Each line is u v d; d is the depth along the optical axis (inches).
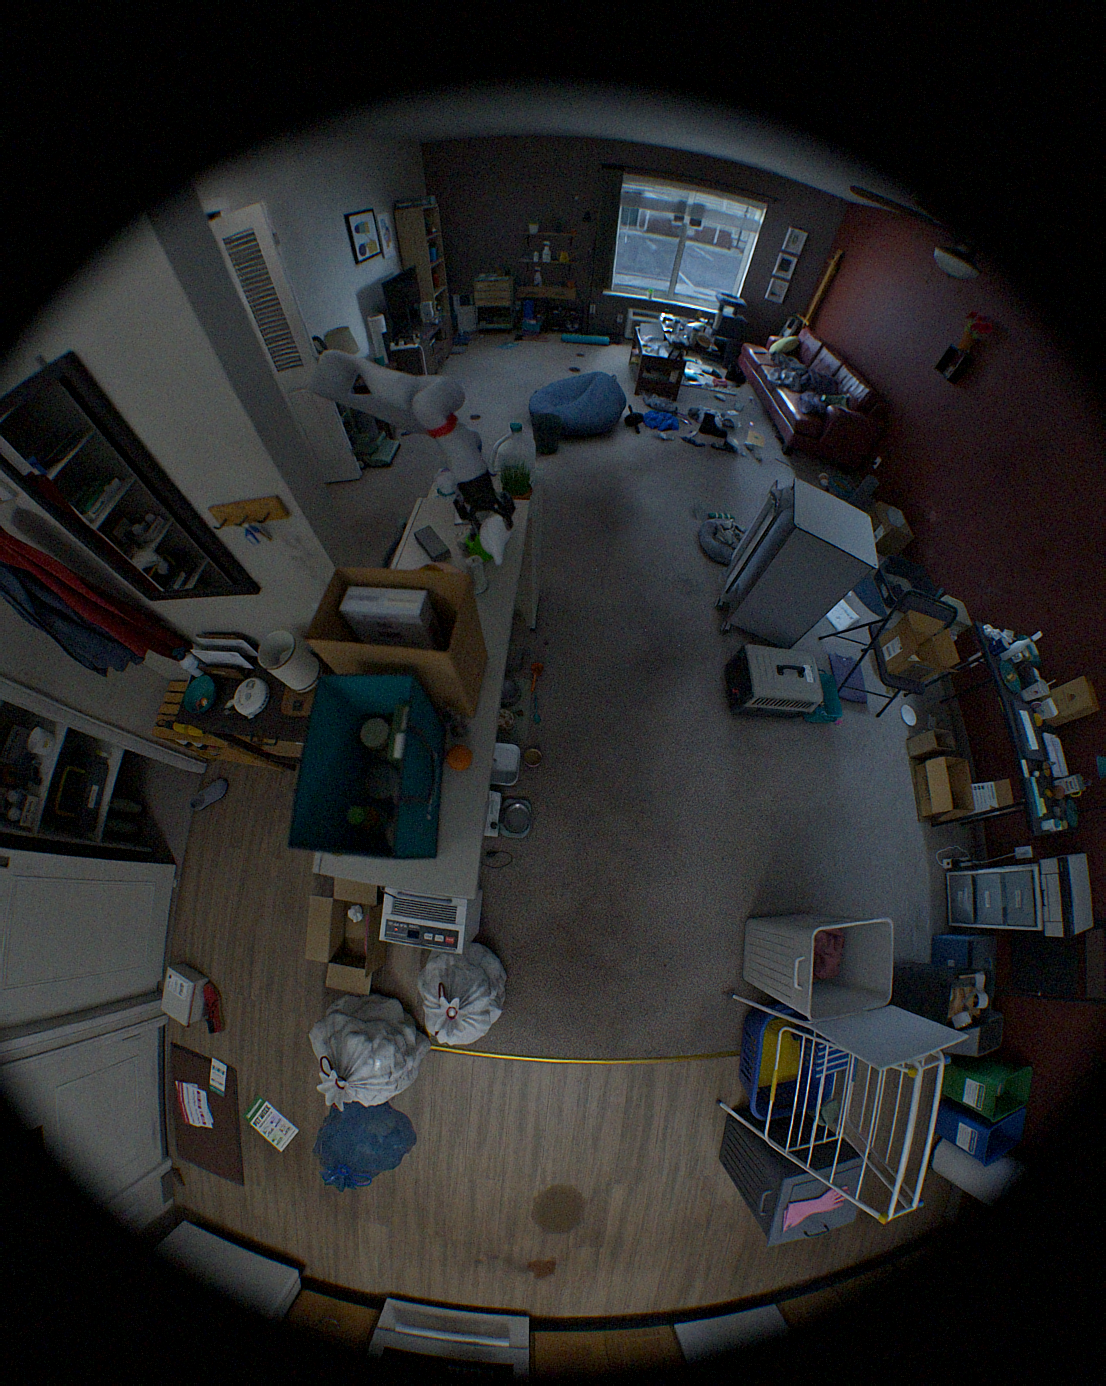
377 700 31.37
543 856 68.68
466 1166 47.30
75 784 51.95
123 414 14.17
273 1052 52.69
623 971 61.80
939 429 72.67
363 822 29.51
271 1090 49.65
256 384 16.46
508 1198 44.88
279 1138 45.80
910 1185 39.07
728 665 79.64
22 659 30.10
